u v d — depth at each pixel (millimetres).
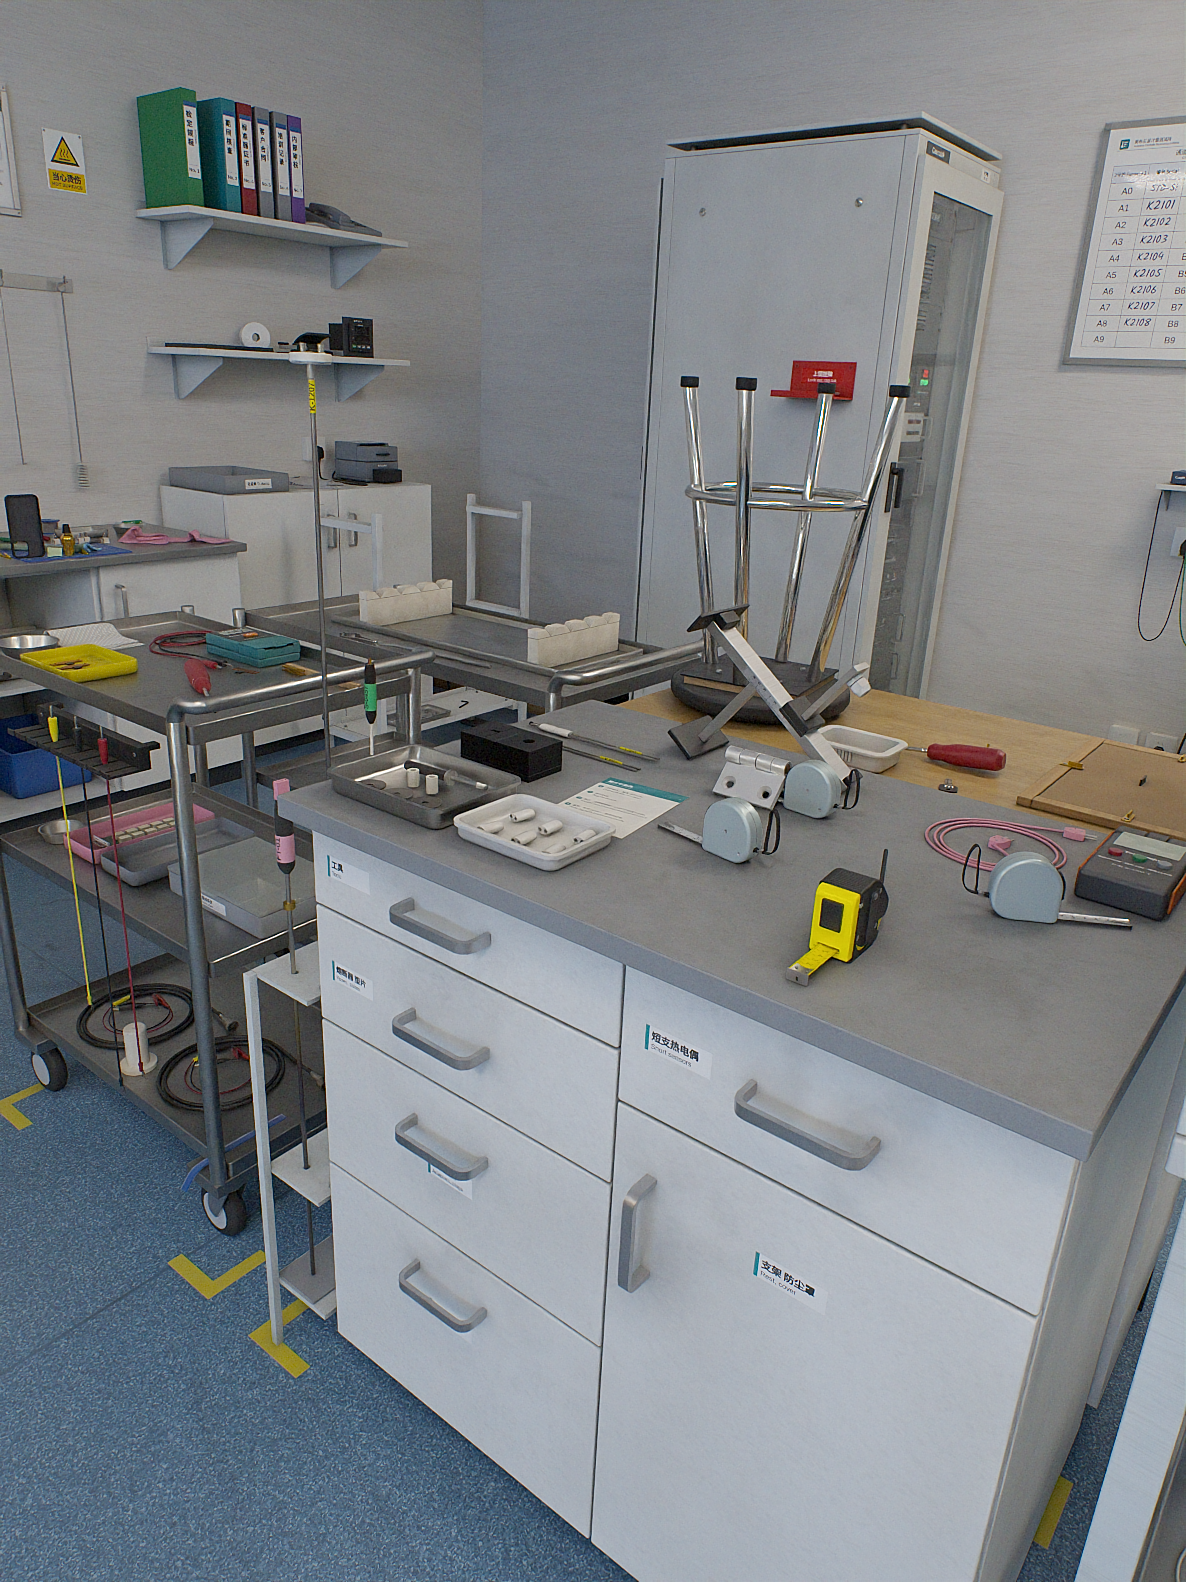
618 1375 1111
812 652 3325
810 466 1689
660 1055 960
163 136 3272
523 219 4396
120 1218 1766
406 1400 1477
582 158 4157
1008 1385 820
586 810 1169
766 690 1280
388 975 1187
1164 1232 1632
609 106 4032
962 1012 819
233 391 3834
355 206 4036
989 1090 730
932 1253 833
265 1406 1459
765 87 3655
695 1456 1067
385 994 1200
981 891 974
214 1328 1573
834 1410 937
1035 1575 1294
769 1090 893
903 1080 769
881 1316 879
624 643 2090
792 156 2987
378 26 3926
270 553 3654
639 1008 962
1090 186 3142
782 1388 969
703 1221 979
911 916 967
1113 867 1015
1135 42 2991
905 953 902
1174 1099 1247
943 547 3543
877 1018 806
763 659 1766
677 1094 960
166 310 3574
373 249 3875
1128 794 1356
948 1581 904
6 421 3274
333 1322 1592
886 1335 881
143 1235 1734
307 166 3843
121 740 1471
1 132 3070
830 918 871
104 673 1671
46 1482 1347
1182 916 992
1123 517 3303
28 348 3271
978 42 3228
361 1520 1320
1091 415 3288
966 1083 739
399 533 4077
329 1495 1347
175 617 2059
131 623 1992
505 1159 1139
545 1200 1114
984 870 1069
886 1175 841
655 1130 988
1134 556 3310
